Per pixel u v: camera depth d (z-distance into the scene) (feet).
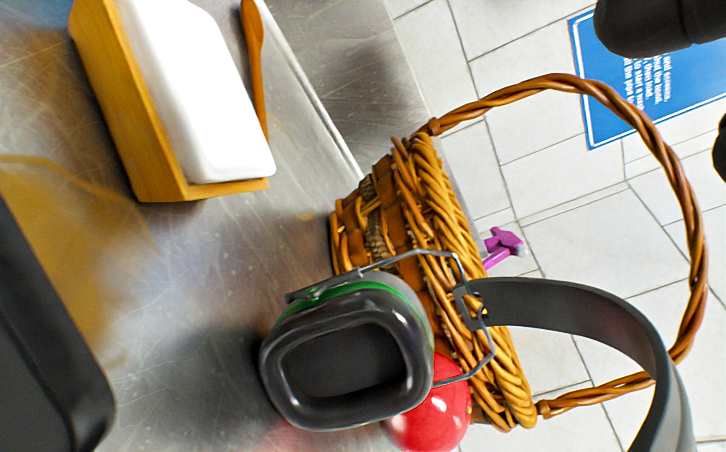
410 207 1.359
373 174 1.589
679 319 1.993
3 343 0.255
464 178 2.563
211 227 0.961
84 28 0.735
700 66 2.174
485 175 2.557
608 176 2.614
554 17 1.994
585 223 2.566
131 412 0.616
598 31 0.380
